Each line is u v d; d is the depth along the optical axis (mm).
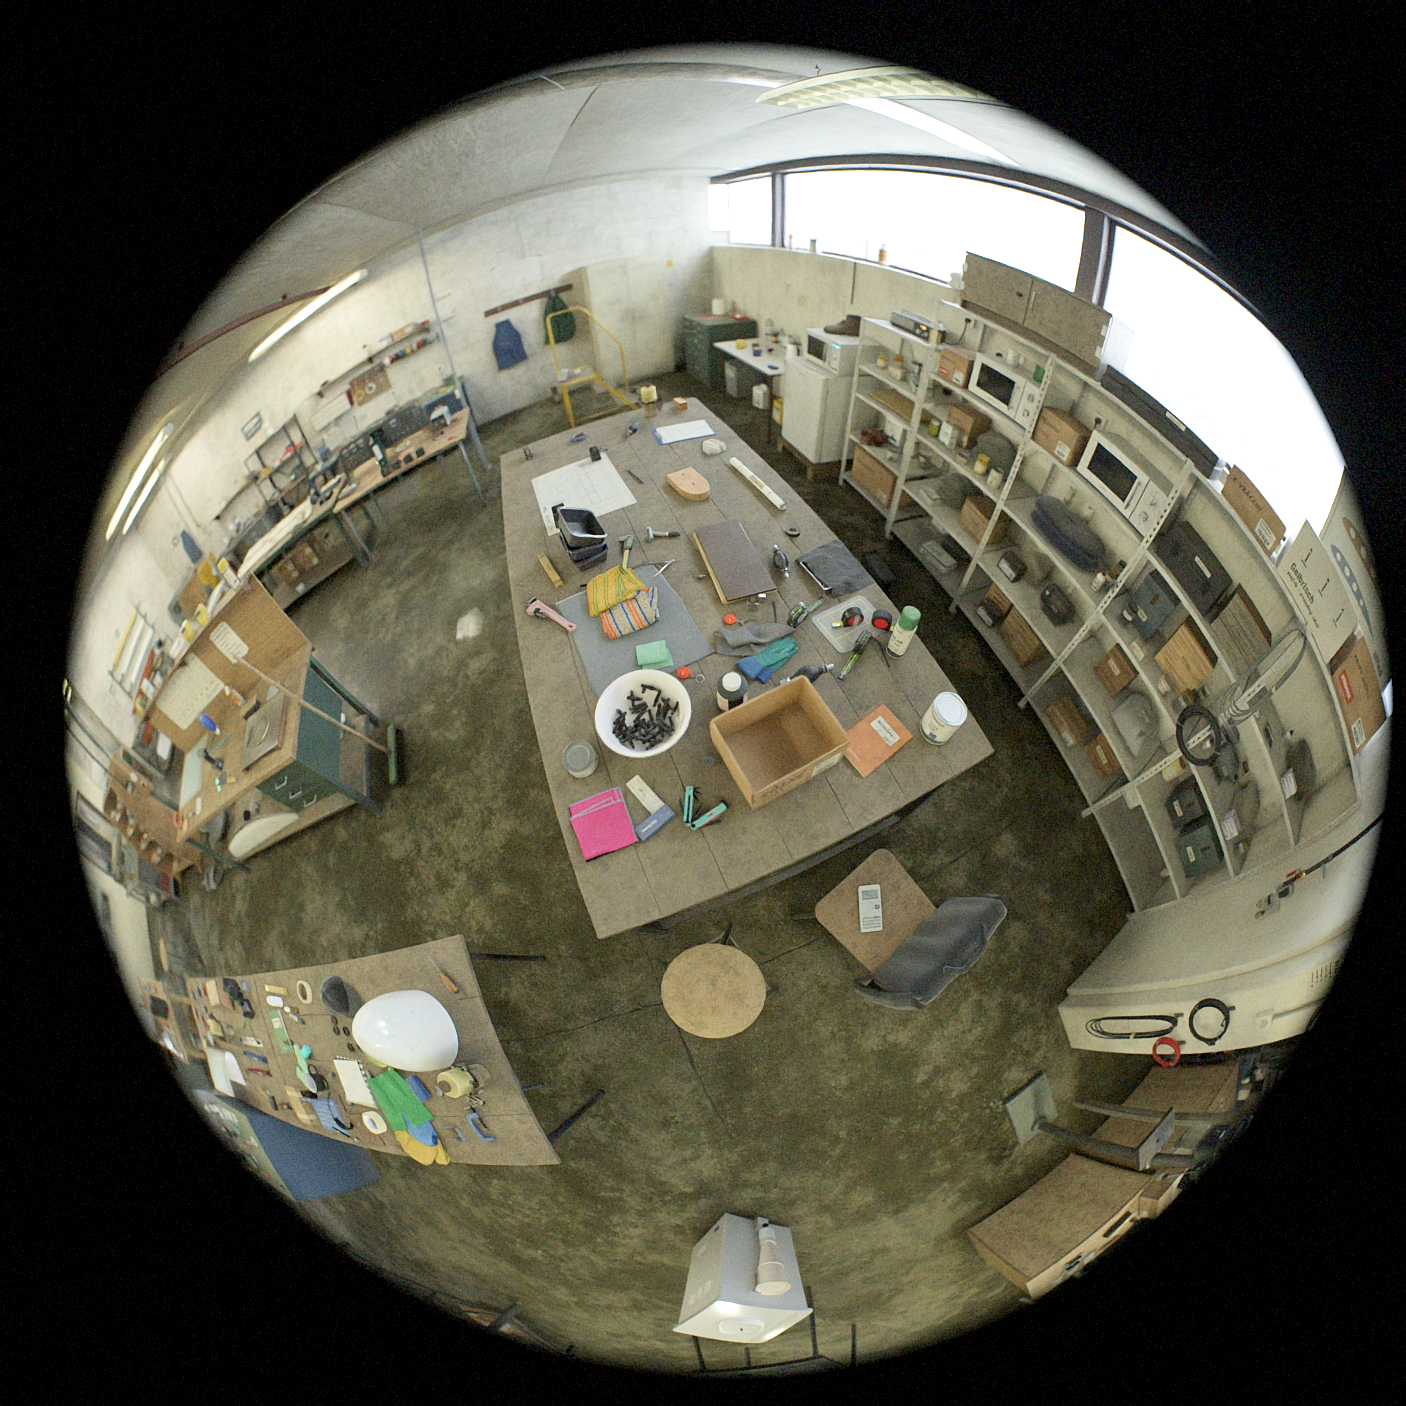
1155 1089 851
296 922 1714
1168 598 1276
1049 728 2197
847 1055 1578
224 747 1397
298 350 1905
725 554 1660
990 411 1668
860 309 2480
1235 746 1141
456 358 3587
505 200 1666
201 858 1741
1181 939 1016
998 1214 788
